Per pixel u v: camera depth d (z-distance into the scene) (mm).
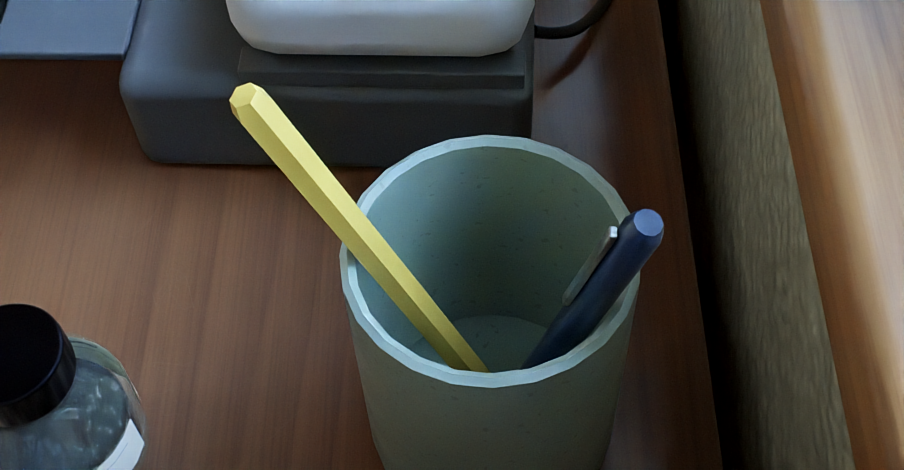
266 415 407
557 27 479
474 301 410
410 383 310
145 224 454
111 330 429
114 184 466
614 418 377
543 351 335
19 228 456
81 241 451
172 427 406
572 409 322
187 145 454
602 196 330
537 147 339
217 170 467
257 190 461
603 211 334
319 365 417
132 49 438
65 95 493
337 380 413
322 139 446
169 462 399
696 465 390
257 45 411
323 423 404
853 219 227
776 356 401
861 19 254
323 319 427
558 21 504
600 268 289
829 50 250
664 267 433
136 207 459
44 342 349
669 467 390
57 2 453
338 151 451
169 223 454
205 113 437
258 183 463
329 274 438
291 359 419
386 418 345
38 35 443
